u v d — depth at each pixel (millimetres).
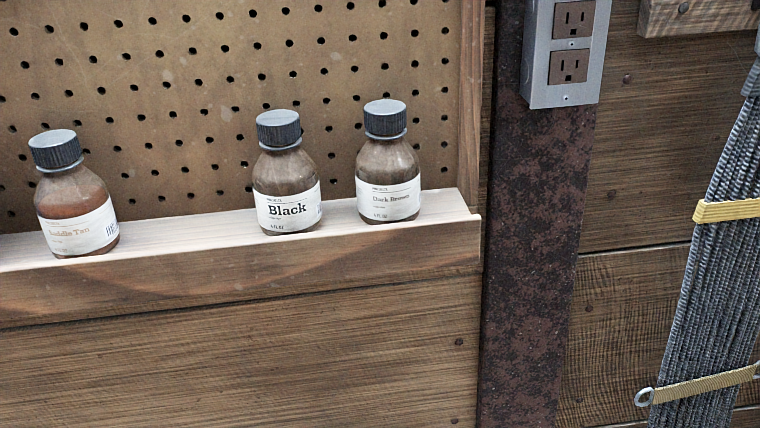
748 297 673
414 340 733
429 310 714
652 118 629
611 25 577
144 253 497
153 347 685
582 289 727
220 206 576
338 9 504
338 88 536
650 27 559
